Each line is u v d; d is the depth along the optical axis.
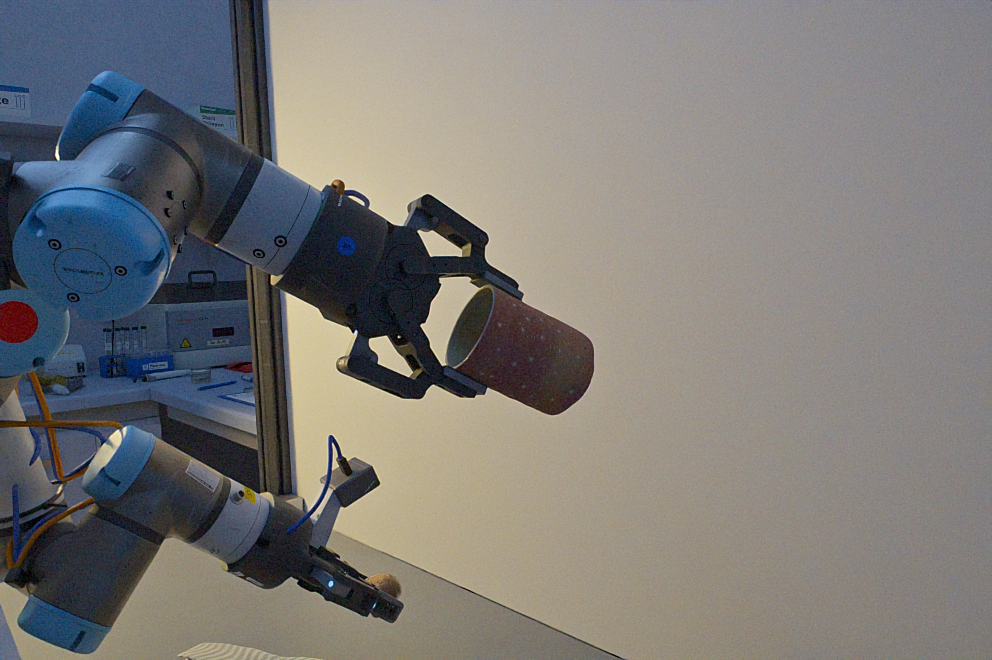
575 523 0.796
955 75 0.504
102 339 2.675
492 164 0.842
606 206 0.729
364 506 1.105
